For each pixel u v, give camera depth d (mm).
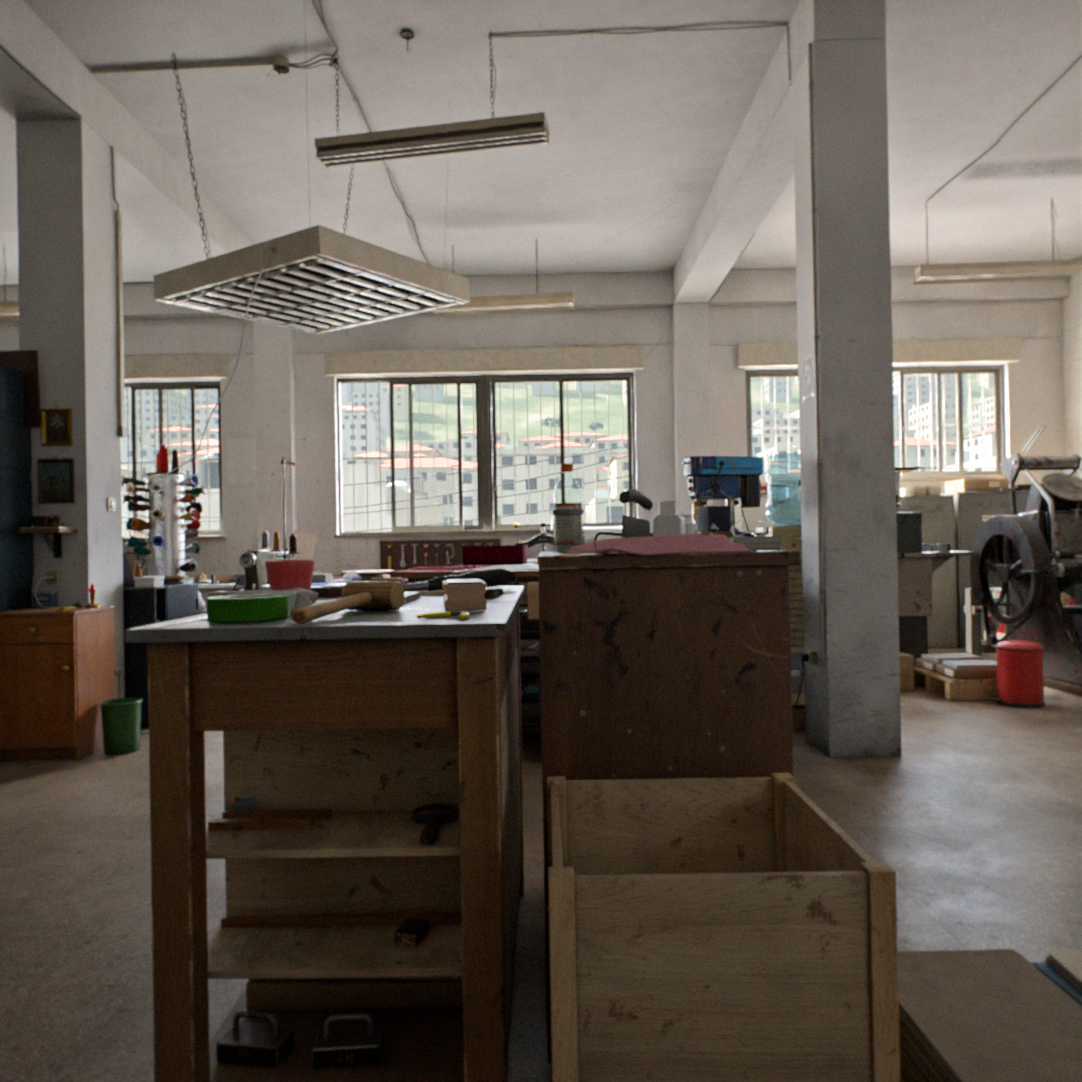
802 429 4196
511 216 6742
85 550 4483
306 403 8310
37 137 4499
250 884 1584
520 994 1889
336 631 1302
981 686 5208
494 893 1317
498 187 6193
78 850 2862
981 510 7683
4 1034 1769
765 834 1557
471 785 1318
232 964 1406
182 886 1322
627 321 8285
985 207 6739
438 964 1393
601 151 5657
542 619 1644
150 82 4727
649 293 8164
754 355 8178
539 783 3565
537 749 4162
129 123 5028
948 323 8254
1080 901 2316
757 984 1104
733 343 8273
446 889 1580
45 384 4490
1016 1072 1193
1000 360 8163
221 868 2675
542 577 1644
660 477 8272
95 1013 1844
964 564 7681
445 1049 1488
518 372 8283
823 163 3908
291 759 1585
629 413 8382
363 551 8296
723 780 1559
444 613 1426
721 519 4044
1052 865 2573
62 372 4490
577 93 4925
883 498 3896
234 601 1395
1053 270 6453
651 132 5409
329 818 1539
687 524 2207
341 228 6927
